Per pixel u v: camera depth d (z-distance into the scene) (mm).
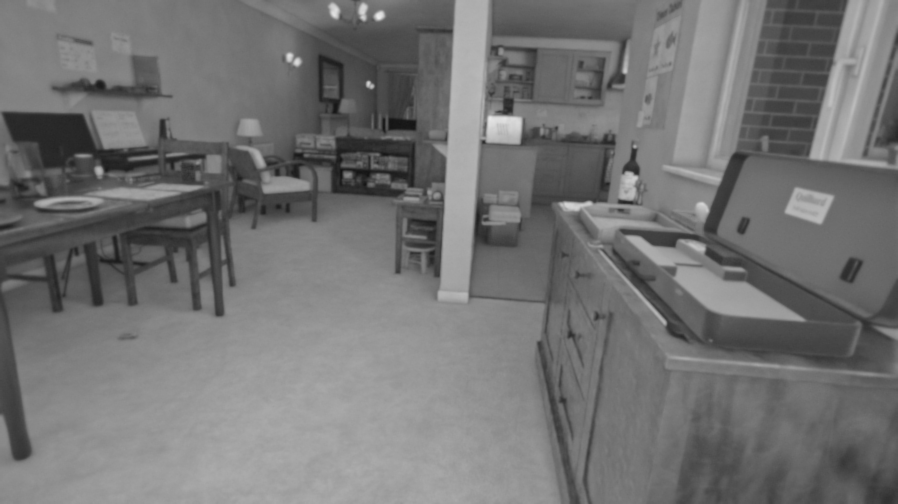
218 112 5031
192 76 4552
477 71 2766
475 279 3618
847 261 907
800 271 1040
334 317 2804
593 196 6982
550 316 2201
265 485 1527
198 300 2772
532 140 6851
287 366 2240
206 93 4795
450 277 3105
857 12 1274
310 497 1490
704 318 830
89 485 1486
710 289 1084
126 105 3757
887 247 843
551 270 2229
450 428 1862
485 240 4813
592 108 7208
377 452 1706
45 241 1585
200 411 1875
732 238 1333
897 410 787
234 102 5328
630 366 1035
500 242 4625
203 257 3757
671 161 2112
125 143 3629
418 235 3626
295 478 1563
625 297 1033
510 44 7068
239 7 5284
